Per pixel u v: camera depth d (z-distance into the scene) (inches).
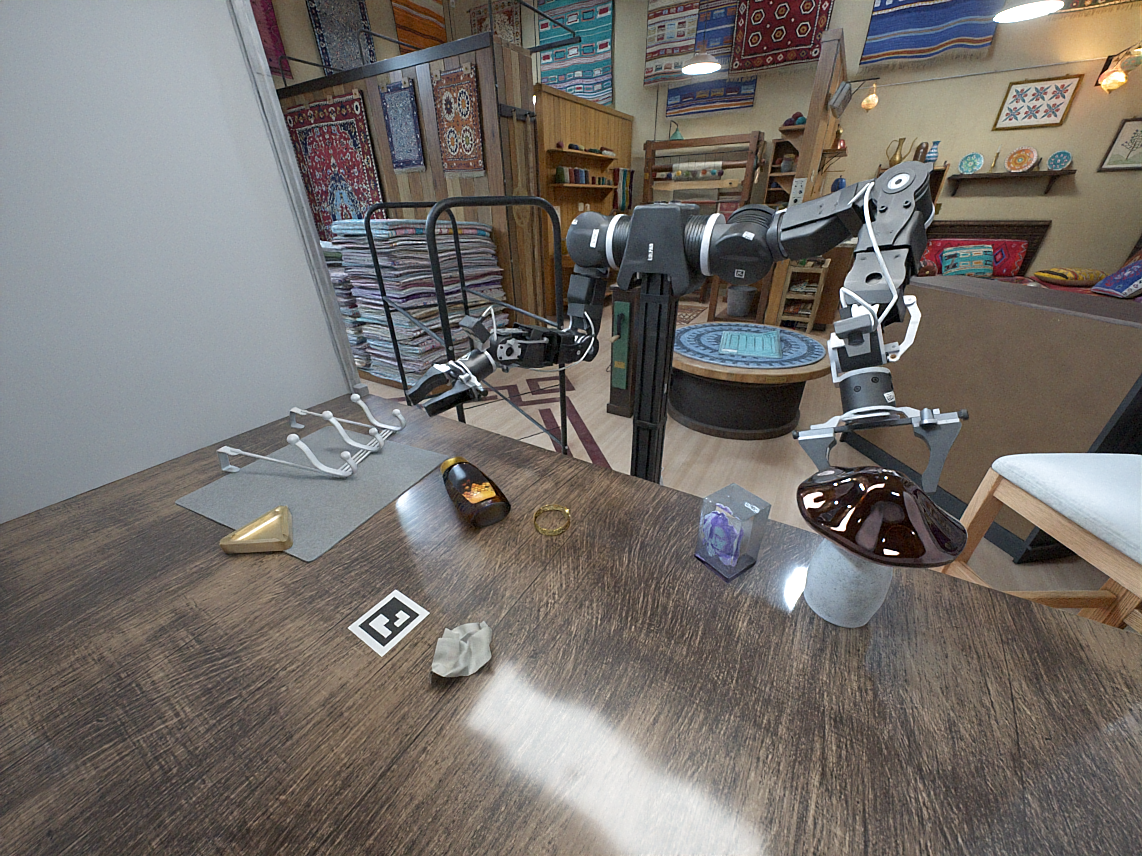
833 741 15.62
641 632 19.73
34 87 24.70
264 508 28.35
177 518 27.79
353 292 117.38
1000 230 175.64
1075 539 38.68
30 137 25.00
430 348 117.05
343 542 25.47
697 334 108.23
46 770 15.31
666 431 101.17
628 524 26.37
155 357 32.06
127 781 14.96
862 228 22.10
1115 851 12.86
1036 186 166.71
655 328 33.73
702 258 28.86
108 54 26.69
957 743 15.48
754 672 17.96
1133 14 140.07
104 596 22.24
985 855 12.84
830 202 23.93
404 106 129.07
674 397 106.08
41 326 27.07
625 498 28.70
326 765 15.27
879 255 19.89
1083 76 149.73
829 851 12.99
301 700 17.31
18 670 18.71
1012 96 159.97
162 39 28.45
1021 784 14.36
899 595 21.27
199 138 31.17
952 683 17.38
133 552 25.08
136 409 31.87
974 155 170.16
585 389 125.05
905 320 77.00
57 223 26.61
